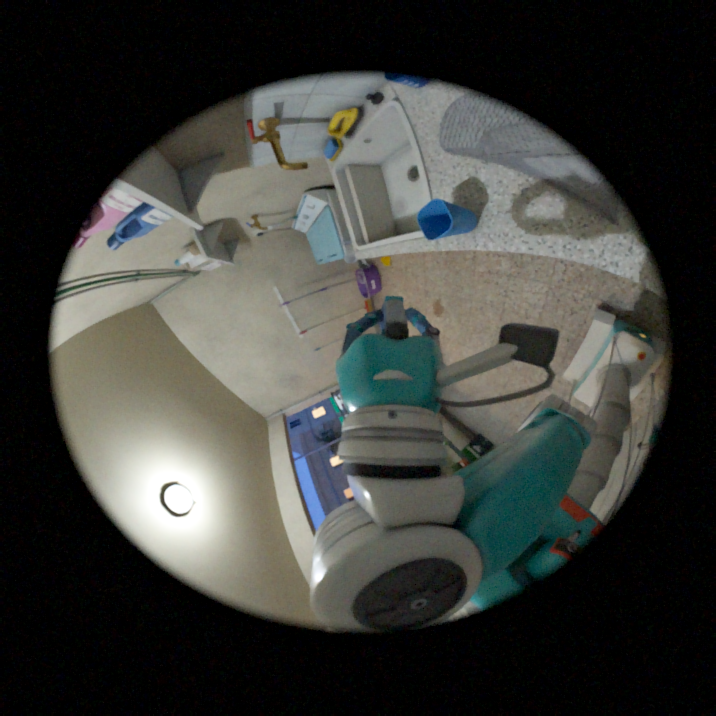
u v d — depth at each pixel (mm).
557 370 657
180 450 853
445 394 2013
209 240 595
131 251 265
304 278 1934
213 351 1814
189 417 1176
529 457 58
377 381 80
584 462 153
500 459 73
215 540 461
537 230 124
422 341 89
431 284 1336
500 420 1269
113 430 341
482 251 781
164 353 1174
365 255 573
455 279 1090
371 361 86
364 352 88
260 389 2461
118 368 562
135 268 396
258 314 1896
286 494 1617
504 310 865
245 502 1090
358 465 60
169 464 662
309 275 1941
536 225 121
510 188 111
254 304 1809
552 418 90
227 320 1734
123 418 470
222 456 1293
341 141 241
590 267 294
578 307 435
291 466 1985
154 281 741
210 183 254
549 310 595
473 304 1067
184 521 401
